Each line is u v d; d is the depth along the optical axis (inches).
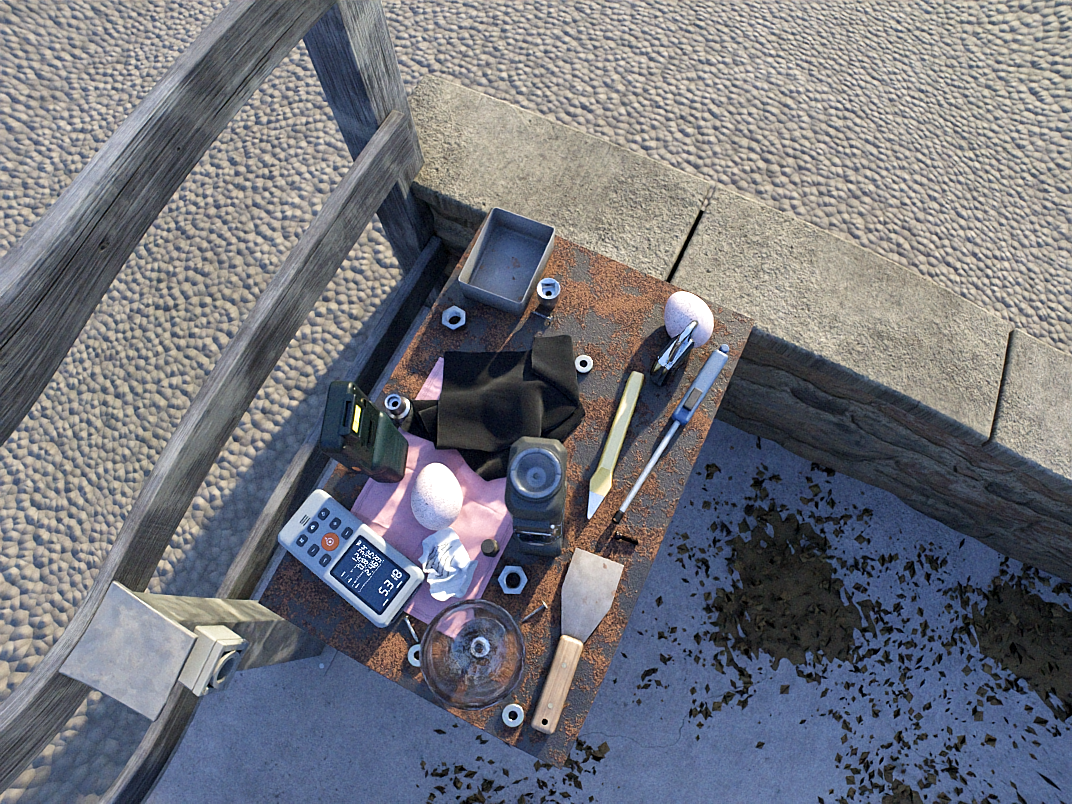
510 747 50.82
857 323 41.21
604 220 43.65
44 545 55.87
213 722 50.97
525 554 28.67
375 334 48.75
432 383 31.40
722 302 41.69
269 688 52.11
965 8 77.71
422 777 50.02
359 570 27.48
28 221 67.56
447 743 50.93
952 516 54.50
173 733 41.49
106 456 58.72
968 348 40.68
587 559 28.46
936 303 41.70
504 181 44.66
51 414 60.08
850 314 41.41
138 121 20.62
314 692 52.10
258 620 38.06
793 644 53.01
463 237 50.77
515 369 31.39
